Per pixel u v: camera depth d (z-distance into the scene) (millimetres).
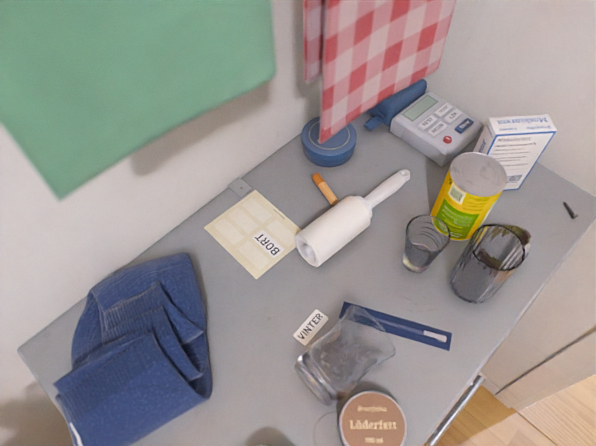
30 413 668
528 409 1354
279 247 626
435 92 816
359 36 416
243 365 544
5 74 211
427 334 557
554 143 711
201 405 520
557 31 602
